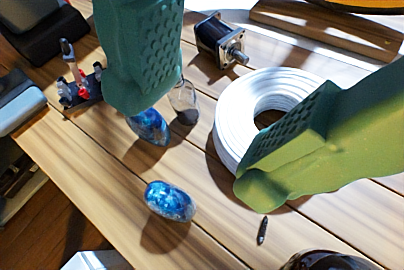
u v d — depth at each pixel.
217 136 0.267
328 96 0.053
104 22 0.061
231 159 0.250
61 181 0.320
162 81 0.080
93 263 0.339
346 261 0.162
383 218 0.240
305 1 0.382
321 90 0.055
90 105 0.381
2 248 0.849
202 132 0.323
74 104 0.371
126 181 0.305
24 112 0.359
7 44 0.507
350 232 0.239
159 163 0.311
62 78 0.384
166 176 0.300
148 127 0.261
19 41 0.416
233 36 0.327
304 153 0.051
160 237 0.265
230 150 0.248
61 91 0.357
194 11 0.461
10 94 0.373
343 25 0.355
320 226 0.248
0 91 0.379
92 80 0.391
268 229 0.252
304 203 0.259
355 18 0.358
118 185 0.304
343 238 0.237
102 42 0.068
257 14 0.404
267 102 0.290
